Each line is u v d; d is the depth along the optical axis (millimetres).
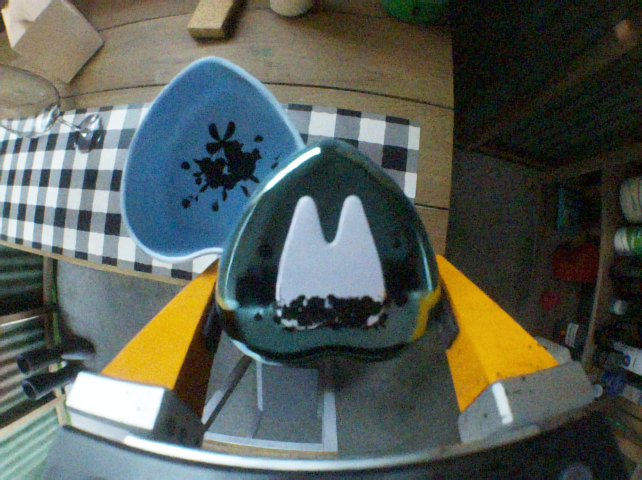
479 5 454
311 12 368
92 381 50
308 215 69
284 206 69
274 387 997
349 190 69
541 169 1250
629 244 655
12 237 369
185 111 95
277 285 73
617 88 510
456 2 475
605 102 609
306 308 74
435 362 1246
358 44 368
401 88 368
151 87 369
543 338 1083
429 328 80
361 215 70
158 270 369
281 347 77
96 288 1248
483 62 671
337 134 367
